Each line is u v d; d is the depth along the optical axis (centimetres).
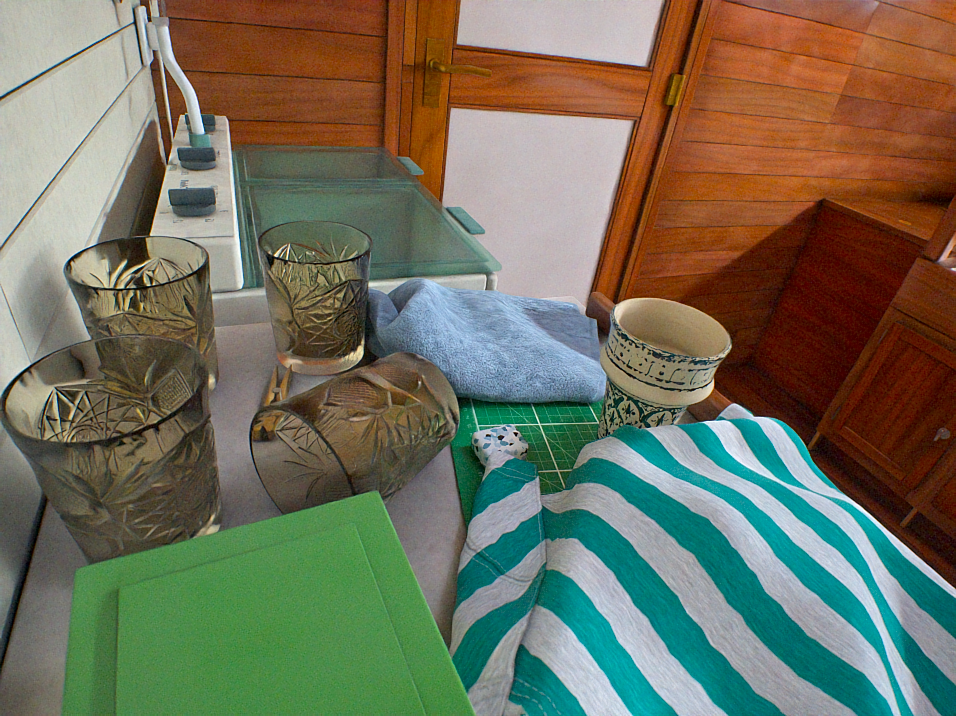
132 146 74.1
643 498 29.5
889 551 30.8
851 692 22.2
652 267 176.4
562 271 164.4
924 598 29.0
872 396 159.3
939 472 145.5
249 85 105.4
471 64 119.7
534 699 20.5
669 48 135.5
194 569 20.8
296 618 19.7
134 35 83.1
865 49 159.6
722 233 180.2
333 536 23.0
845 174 187.7
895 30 159.8
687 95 143.9
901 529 157.4
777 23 143.0
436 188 133.0
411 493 35.0
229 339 47.0
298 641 19.0
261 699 17.3
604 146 145.6
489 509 32.8
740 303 205.2
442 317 42.9
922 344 144.5
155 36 87.6
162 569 20.8
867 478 169.7
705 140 155.9
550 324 54.5
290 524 23.4
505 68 123.0
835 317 192.1
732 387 212.5
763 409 202.2
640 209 161.5
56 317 37.5
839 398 170.6
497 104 127.0
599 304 55.8
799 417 200.6
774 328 216.2
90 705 16.5
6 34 32.9
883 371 155.5
